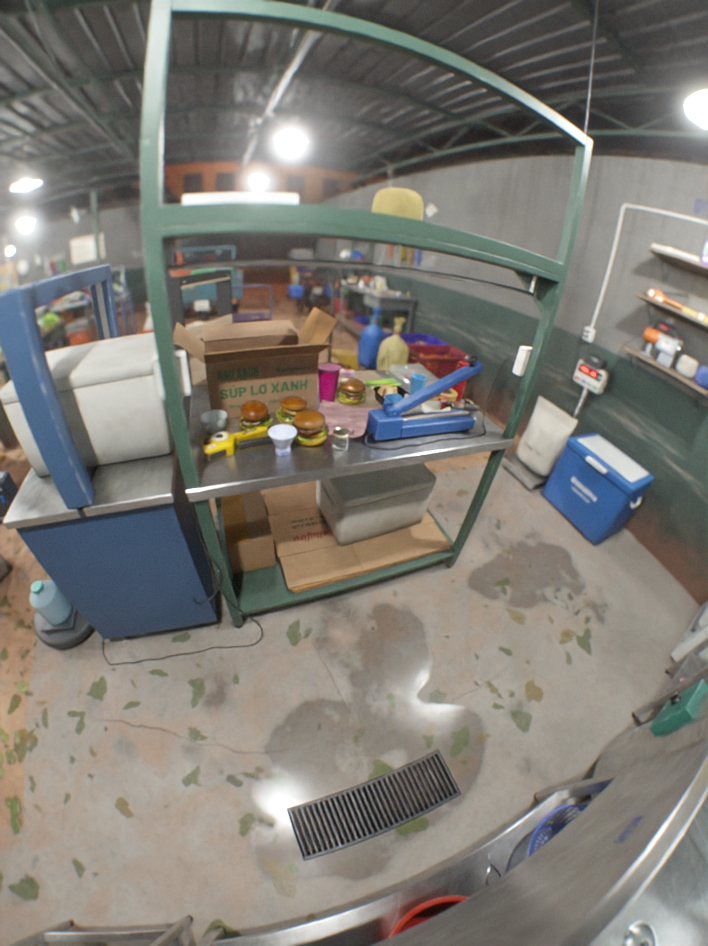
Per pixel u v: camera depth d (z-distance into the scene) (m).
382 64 1.552
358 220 0.581
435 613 1.479
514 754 0.944
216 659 1.210
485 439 1.178
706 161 1.202
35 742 0.726
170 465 0.904
